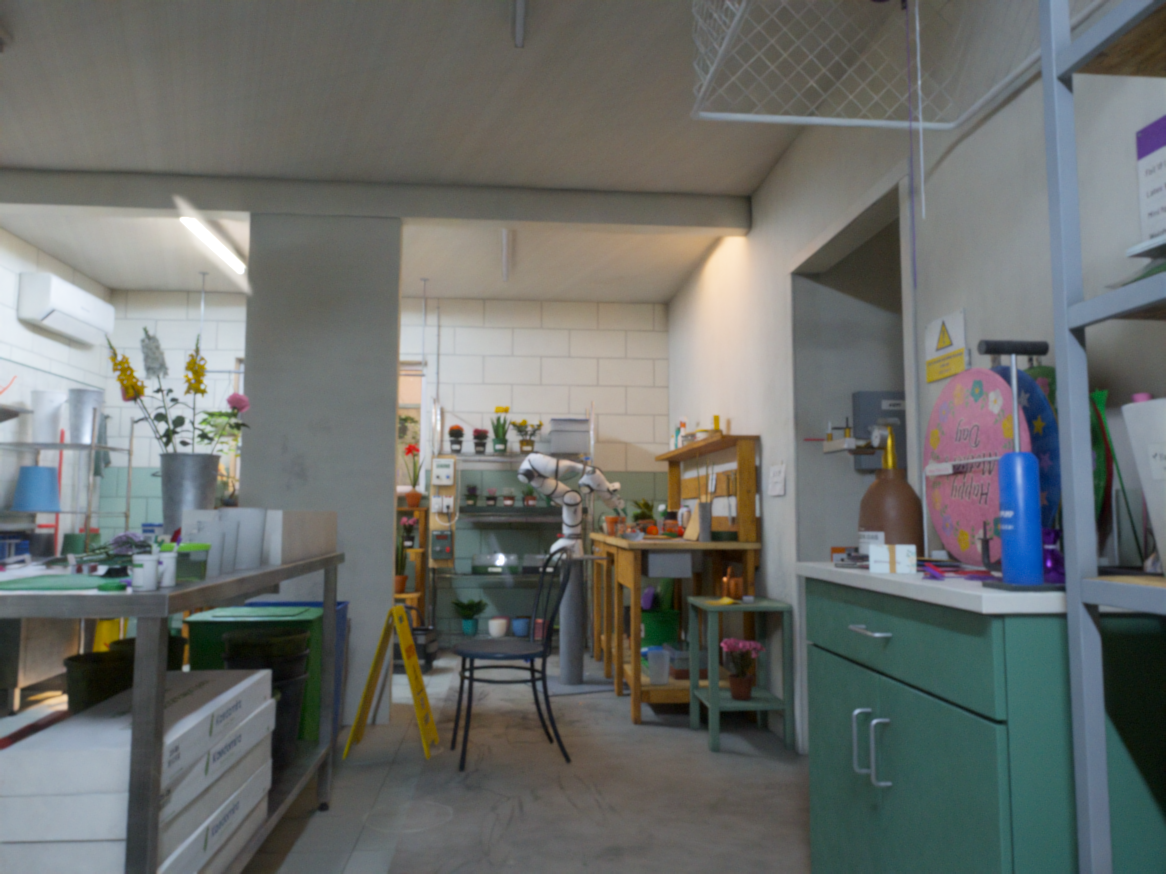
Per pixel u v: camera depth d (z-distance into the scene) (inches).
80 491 229.61
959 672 54.95
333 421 165.53
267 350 165.66
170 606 57.26
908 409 104.96
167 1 110.03
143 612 56.72
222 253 205.53
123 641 105.12
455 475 237.03
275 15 113.03
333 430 165.38
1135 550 67.72
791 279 149.49
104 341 248.90
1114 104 70.68
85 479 238.04
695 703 158.77
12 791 57.51
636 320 265.58
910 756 61.41
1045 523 68.01
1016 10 84.56
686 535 177.77
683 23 114.47
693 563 182.63
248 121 143.71
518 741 149.45
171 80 130.17
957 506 78.03
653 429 263.02
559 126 145.07
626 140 150.40
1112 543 70.30
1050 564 58.82
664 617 194.42
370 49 121.22
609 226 174.50
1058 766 50.72
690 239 204.43
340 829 107.58
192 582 66.15
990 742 51.36
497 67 125.97
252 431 164.03
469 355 260.13
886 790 65.19
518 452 239.89
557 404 261.07
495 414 259.14
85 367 237.82
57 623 179.86
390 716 163.74
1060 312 50.05
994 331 87.71
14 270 203.14
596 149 154.17
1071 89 50.89
